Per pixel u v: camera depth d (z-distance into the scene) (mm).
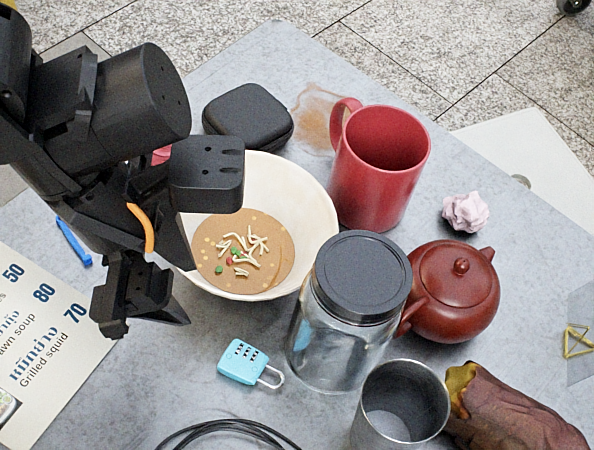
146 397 713
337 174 805
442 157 909
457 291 737
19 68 470
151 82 493
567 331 801
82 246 787
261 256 787
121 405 706
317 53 971
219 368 727
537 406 697
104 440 687
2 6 481
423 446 722
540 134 1258
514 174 1209
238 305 776
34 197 810
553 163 1229
